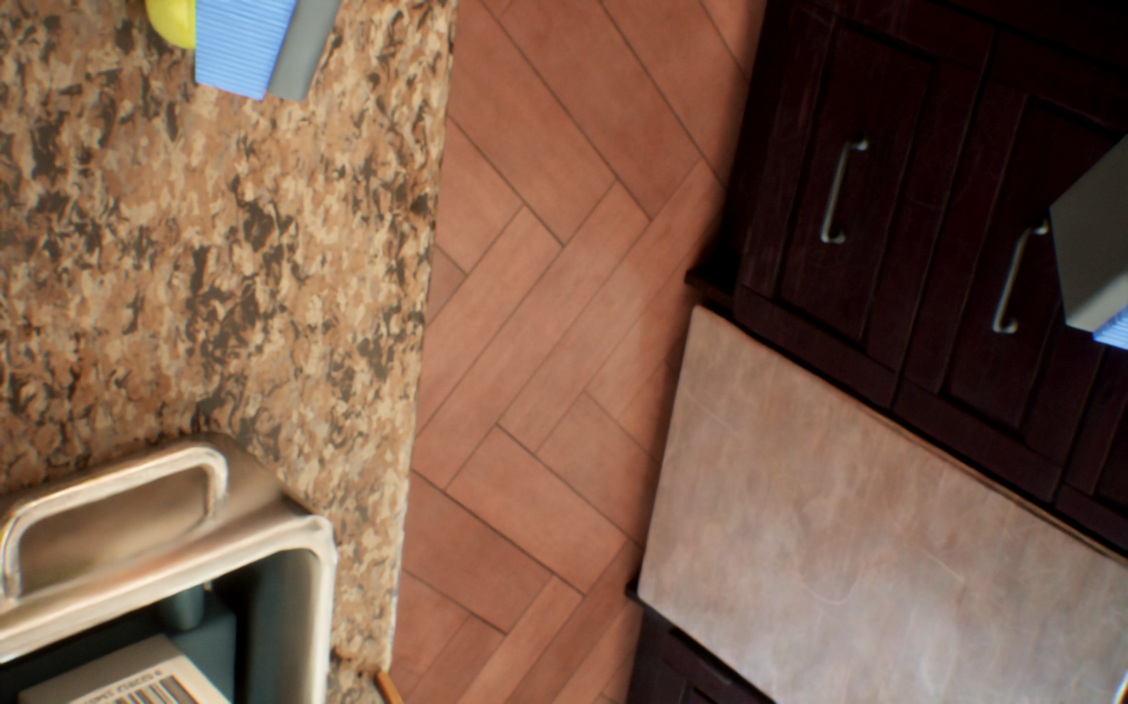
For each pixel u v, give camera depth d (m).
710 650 2.597
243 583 0.640
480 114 1.978
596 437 2.481
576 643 2.724
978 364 2.062
